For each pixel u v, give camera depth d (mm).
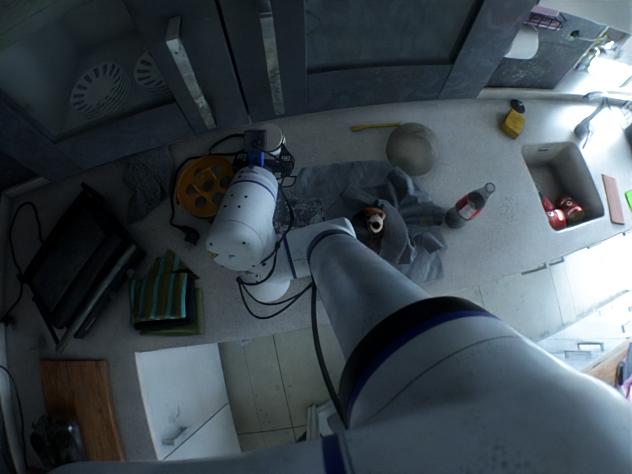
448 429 86
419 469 73
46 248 641
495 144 872
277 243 577
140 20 213
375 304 237
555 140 891
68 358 668
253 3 233
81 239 649
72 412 603
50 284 613
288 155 686
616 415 61
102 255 646
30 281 614
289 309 728
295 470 86
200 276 748
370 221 654
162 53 258
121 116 329
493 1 250
